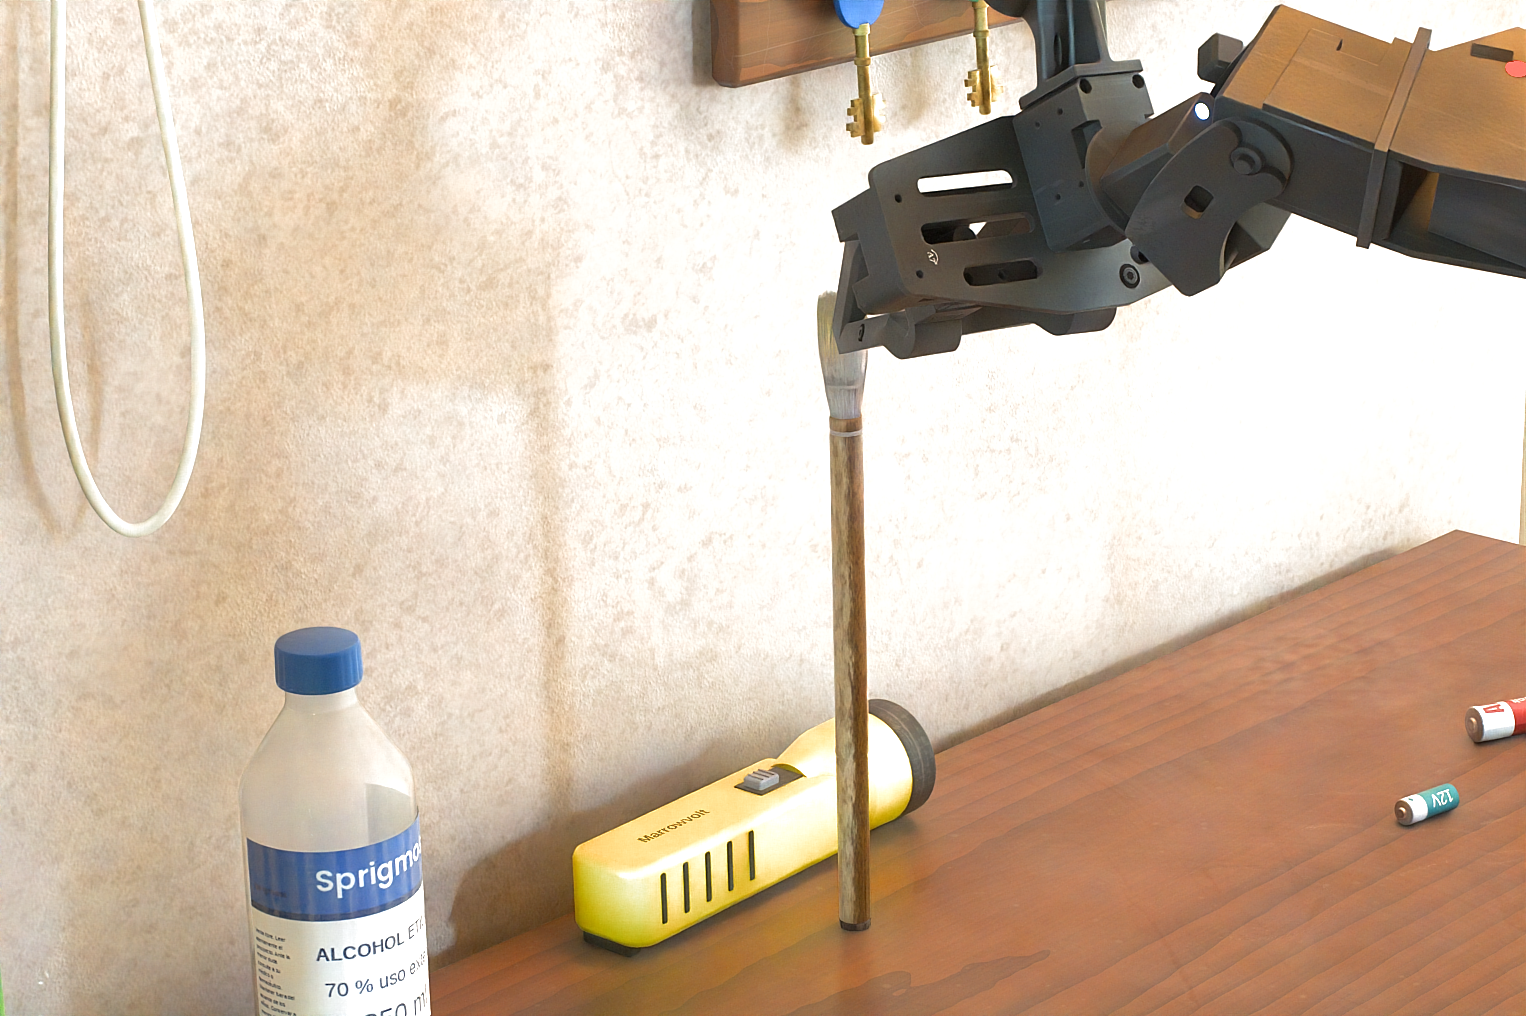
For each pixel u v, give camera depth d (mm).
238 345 1209
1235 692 1553
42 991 1203
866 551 1463
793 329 1405
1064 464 1546
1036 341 1516
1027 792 1454
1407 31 1667
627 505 1358
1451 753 1482
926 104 1435
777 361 1402
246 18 1184
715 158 1355
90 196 1153
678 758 1407
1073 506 1557
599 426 1339
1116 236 1154
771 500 1416
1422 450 1747
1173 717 1528
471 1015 1275
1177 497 1610
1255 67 1066
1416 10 1669
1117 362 1559
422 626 1295
